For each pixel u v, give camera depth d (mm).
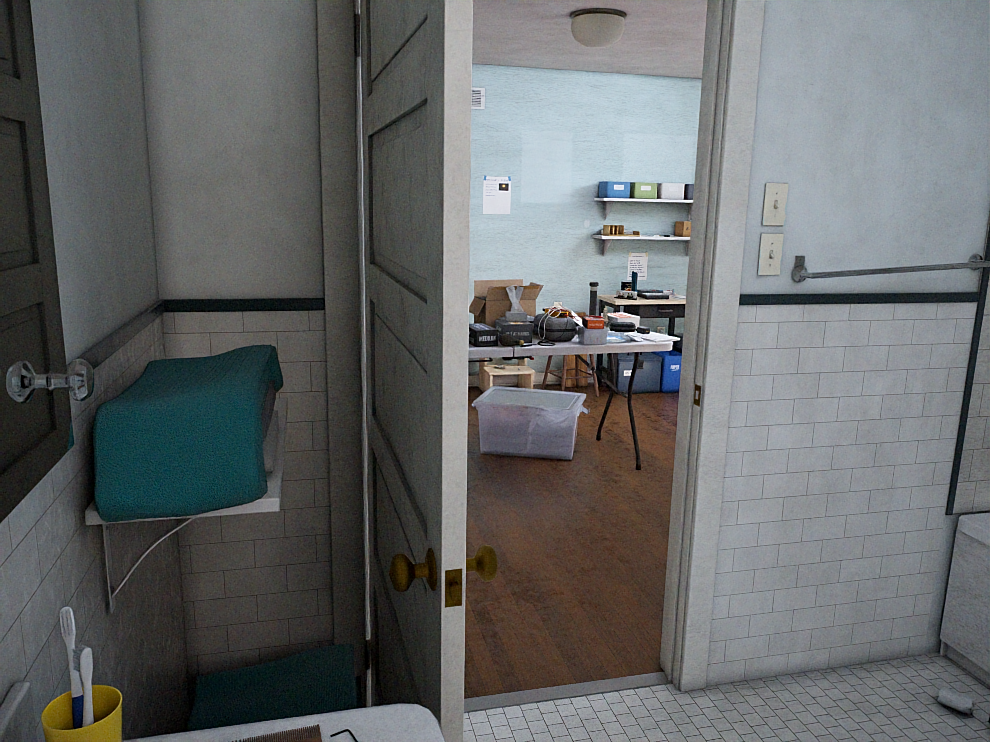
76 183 1160
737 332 2151
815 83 2057
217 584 1942
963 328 2336
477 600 2867
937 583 2534
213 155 1739
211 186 1751
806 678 2435
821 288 2193
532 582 3011
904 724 2227
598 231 6143
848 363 2262
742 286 2131
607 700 2306
